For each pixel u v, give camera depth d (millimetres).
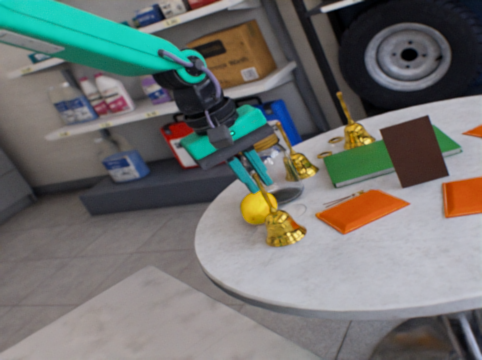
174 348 668
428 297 584
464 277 595
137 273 896
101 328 772
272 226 794
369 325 1299
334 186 929
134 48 603
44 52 588
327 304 631
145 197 2547
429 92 1949
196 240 917
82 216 2835
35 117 3132
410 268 642
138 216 2548
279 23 2187
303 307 645
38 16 529
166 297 790
